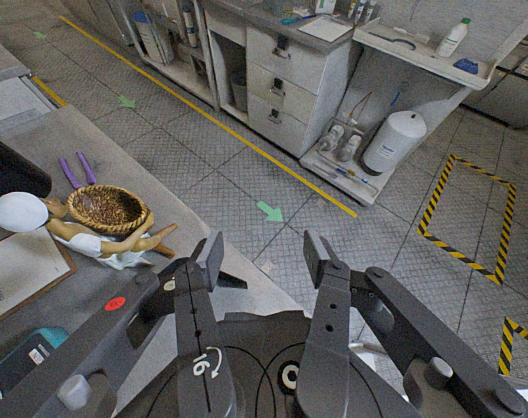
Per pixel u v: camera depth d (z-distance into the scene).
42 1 2.984
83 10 2.400
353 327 1.164
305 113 1.351
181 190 1.530
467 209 1.697
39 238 0.392
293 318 0.071
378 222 1.548
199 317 0.064
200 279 0.086
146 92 2.104
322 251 0.109
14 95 0.744
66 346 0.059
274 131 1.672
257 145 1.855
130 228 0.331
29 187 0.406
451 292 1.322
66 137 0.536
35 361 0.279
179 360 0.052
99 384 0.057
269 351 0.060
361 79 1.456
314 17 1.173
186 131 1.862
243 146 1.831
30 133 0.532
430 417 0.051
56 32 2.561
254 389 0.051
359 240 1.454
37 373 0.053
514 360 1.154
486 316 1.265
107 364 0.063
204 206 1.478
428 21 1.092
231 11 1.175
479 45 1.035
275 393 0.050
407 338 0.070
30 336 0.293
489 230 1.607
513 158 2.110
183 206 0.463
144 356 0.320
